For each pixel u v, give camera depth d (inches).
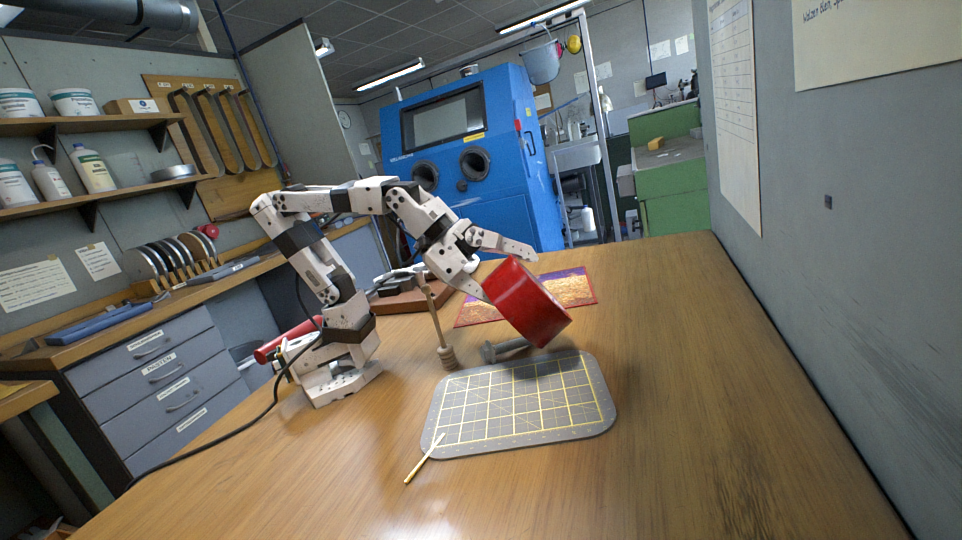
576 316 20.16
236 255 88.14
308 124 94.37
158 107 72.04
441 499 11.72
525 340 18.31
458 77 258.21
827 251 10.33
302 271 17.56
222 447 17.46
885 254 7.81
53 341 48.08
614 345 16.84
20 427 56.27
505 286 15.23
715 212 25.52
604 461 11.46
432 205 16.29
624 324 18.22
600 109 96.39
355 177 95.32
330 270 18.17
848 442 10.15
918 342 7.19
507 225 91.03
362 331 18.50
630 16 214.48
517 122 82.48
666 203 44.65
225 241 87.14
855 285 9.14
